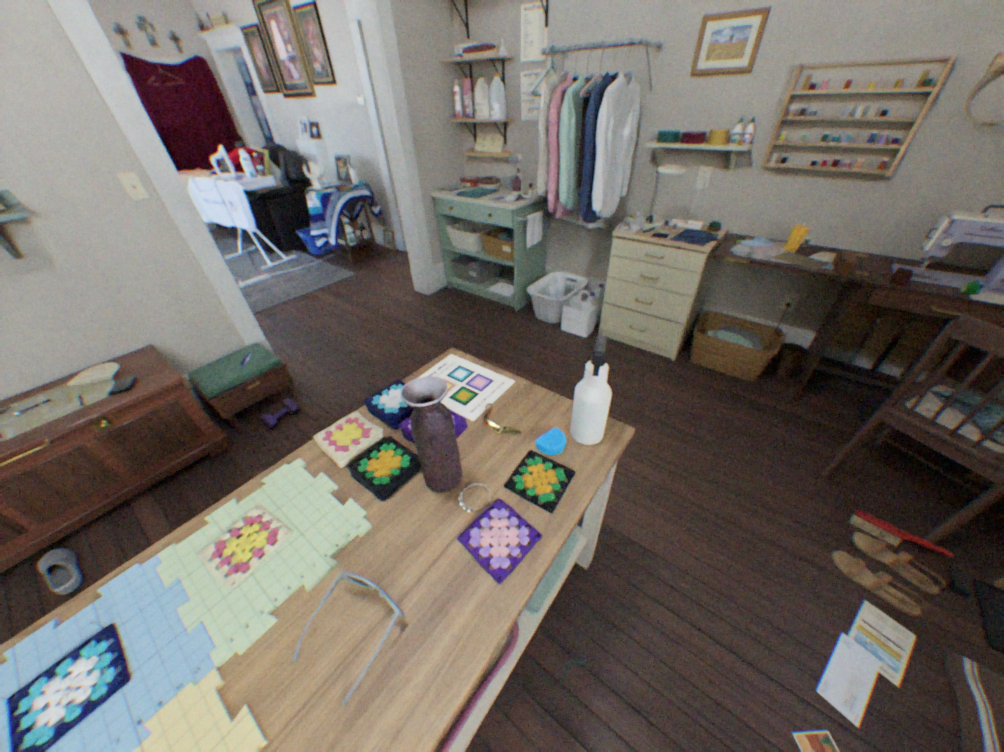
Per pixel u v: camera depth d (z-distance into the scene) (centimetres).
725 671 115.5
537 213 269.7
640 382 230.1
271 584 68.2
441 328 290.9
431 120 280.7
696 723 106.3
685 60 199.0
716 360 232.2
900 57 156.5
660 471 176.4
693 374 234.8
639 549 146.9
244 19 404.1
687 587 135.2
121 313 181.4
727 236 229.0
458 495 83.2
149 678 57.5
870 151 175.1
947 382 153.8
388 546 74.3
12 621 133.2
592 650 120.9
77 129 151.1
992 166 156.3
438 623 63.2
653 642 122.2
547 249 315.4
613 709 109.3
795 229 190.1
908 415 139.5
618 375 236.4
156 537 157.4
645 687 113.1
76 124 150.5
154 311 191.1
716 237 212.2
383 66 239.3
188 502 170.8
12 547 143.5
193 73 467.7
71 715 53.8
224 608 65.2
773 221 211.2
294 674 58.2
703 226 229.5
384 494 81.3
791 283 221.1
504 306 317.7
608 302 253.3
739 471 175.0
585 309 276.2
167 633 62.4
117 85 154.1
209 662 58.9
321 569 70.1
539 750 103.2
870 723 105.2
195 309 204.8
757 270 228.4
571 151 217.1
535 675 116.2
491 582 68.2
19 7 131.6
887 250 188.8
